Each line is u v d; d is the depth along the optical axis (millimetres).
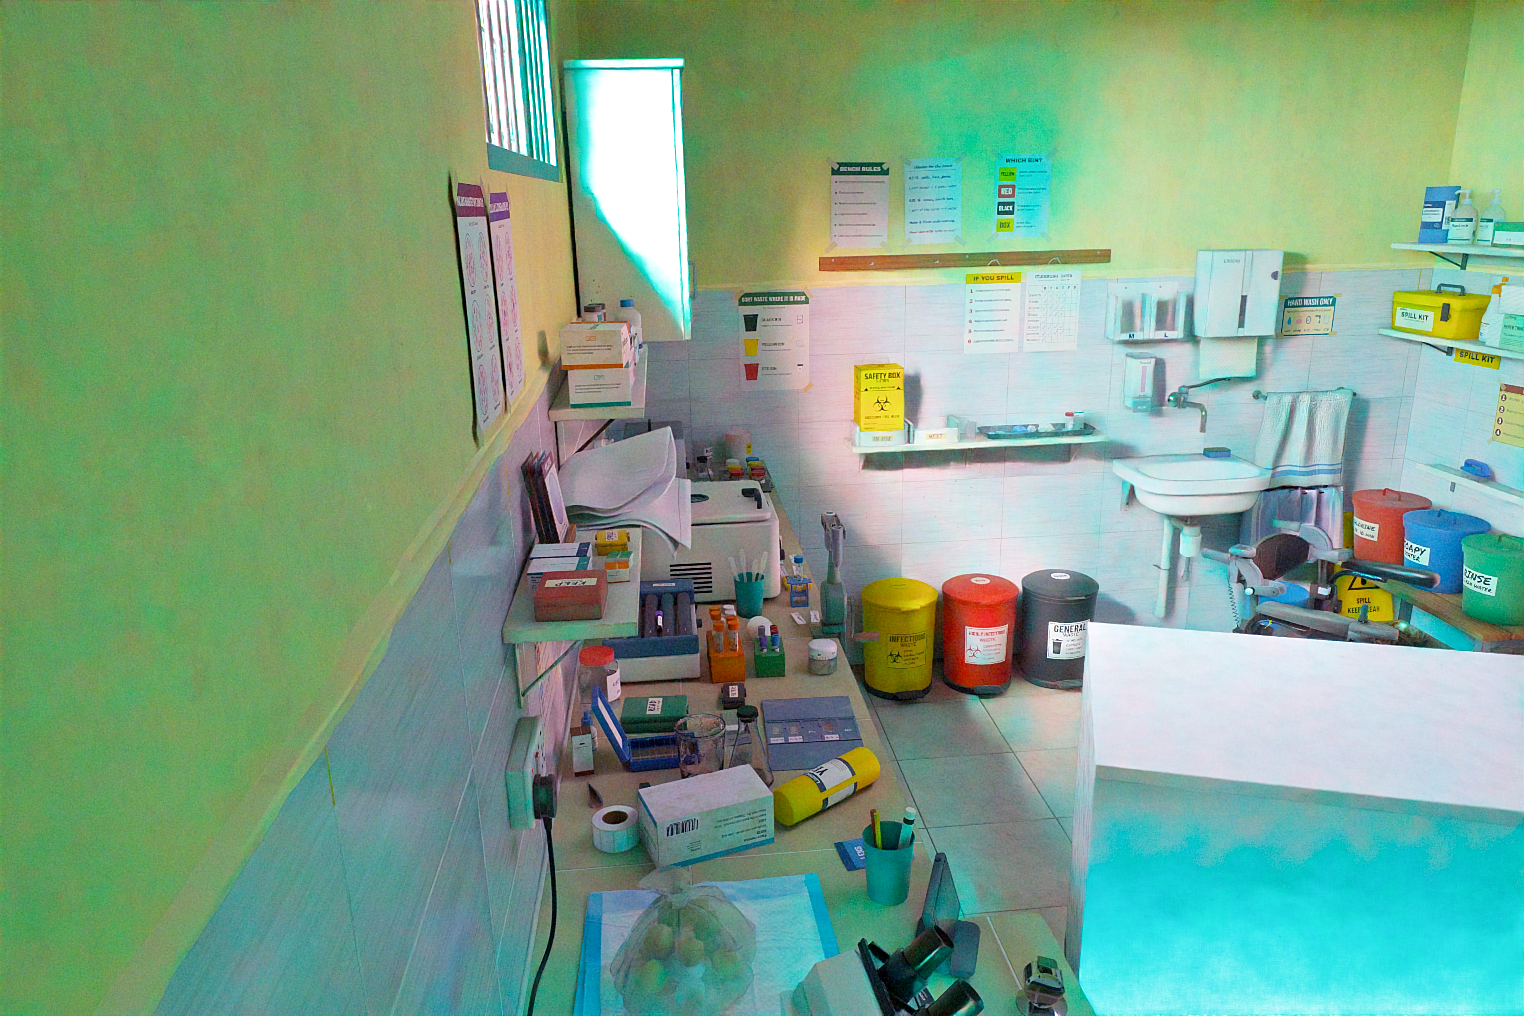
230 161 578
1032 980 1260
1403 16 3802
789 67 3640
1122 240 3929
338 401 750
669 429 1952
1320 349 4120
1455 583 3674
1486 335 3638
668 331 2907
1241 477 4043
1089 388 4070
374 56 898
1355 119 3889
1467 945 1653
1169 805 1716
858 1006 810
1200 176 3892
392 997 771
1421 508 3871
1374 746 1762
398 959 792
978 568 4238
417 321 1004
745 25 3587
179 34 523
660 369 3881
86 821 408
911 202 3808
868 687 4052
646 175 2785
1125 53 3739
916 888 1509
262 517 599
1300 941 1724
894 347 3946
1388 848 1642
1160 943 1790
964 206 3834
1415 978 1690
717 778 1646
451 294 1174
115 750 432
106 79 452
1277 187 3929
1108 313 3962
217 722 524
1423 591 3724
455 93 1262
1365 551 4008
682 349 3869
